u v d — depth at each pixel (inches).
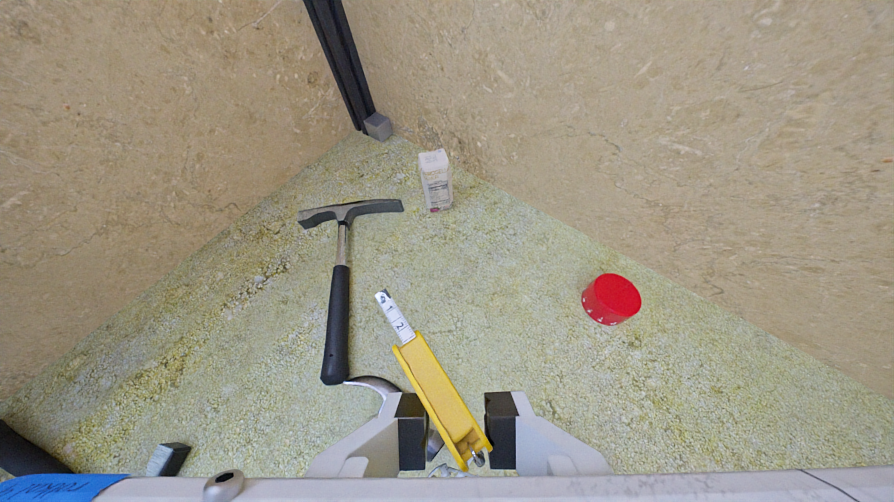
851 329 11.29
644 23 8.74
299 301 16.39
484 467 12.14
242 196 19.11
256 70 15.95
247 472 12.56
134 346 15.69
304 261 17.67
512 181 18.10
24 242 12.41
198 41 13.47
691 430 12.29
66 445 13.47
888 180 7.77
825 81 7.27
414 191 19.86
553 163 14.99
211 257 18.26
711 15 7.73
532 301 15.54
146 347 15.62
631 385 13.28
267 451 12.90
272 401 13.91
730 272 12.97
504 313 15.32
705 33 8.06
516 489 2.00
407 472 12.22
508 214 18.42
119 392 14.54
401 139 22.55
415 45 15.10
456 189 19.71
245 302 16.57
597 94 11.13
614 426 12.55
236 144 17.15
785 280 11.62
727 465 11.62
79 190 12.95
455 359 14.34
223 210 18.61
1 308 12.87
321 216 18.53
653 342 14.13
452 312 15.52
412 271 16.87
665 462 11.81
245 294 16.82
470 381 13.81
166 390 14.45
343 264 16.44
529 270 16.43
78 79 11.28
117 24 11.32
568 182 15.27
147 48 12.31
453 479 2.13
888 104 6.87
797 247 10.47
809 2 6.57
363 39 17.30
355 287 16.60
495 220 18.26
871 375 12.09
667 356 13.78
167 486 2.07
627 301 13.64
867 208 8.47
